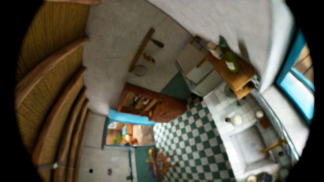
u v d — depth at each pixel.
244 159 0.560
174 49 1.329
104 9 0.634
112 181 1.395
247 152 0.571
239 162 0.516
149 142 3.628
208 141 1.599
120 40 1.031
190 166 1.661
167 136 2.788
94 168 1.364
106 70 1.355
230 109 0.833
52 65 0.359
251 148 0.553
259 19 0.094
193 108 2.287
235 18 0.171
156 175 1.937
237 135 0.757
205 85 1.070
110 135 7.461
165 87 2.036
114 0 0.590
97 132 2.116
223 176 0.971
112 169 1.651
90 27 0.736
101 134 2.167
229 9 0.157
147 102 2.176
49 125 0.400
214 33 0.444
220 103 0.970
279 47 0.118
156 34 1.085
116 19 0.787
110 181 1.365
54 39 0.328
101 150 1.845
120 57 1.244
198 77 0.955
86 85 1.470
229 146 0.687
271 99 0.343
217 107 0.991
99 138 2.042
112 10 0.680
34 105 0.253
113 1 0.596
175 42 1.231
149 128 4.002
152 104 2.491
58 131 0.622
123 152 2.237
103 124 2.424
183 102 2.587
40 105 0.326
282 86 0.260
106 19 0.742
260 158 0.419
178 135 2.407
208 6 0.226
